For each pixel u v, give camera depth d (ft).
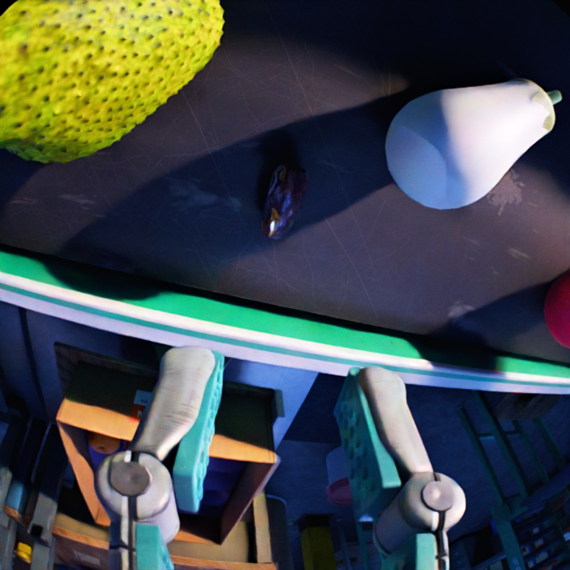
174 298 0.946
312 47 0.639
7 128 0.296
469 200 0.630
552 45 0.587
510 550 3.453
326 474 6.611
